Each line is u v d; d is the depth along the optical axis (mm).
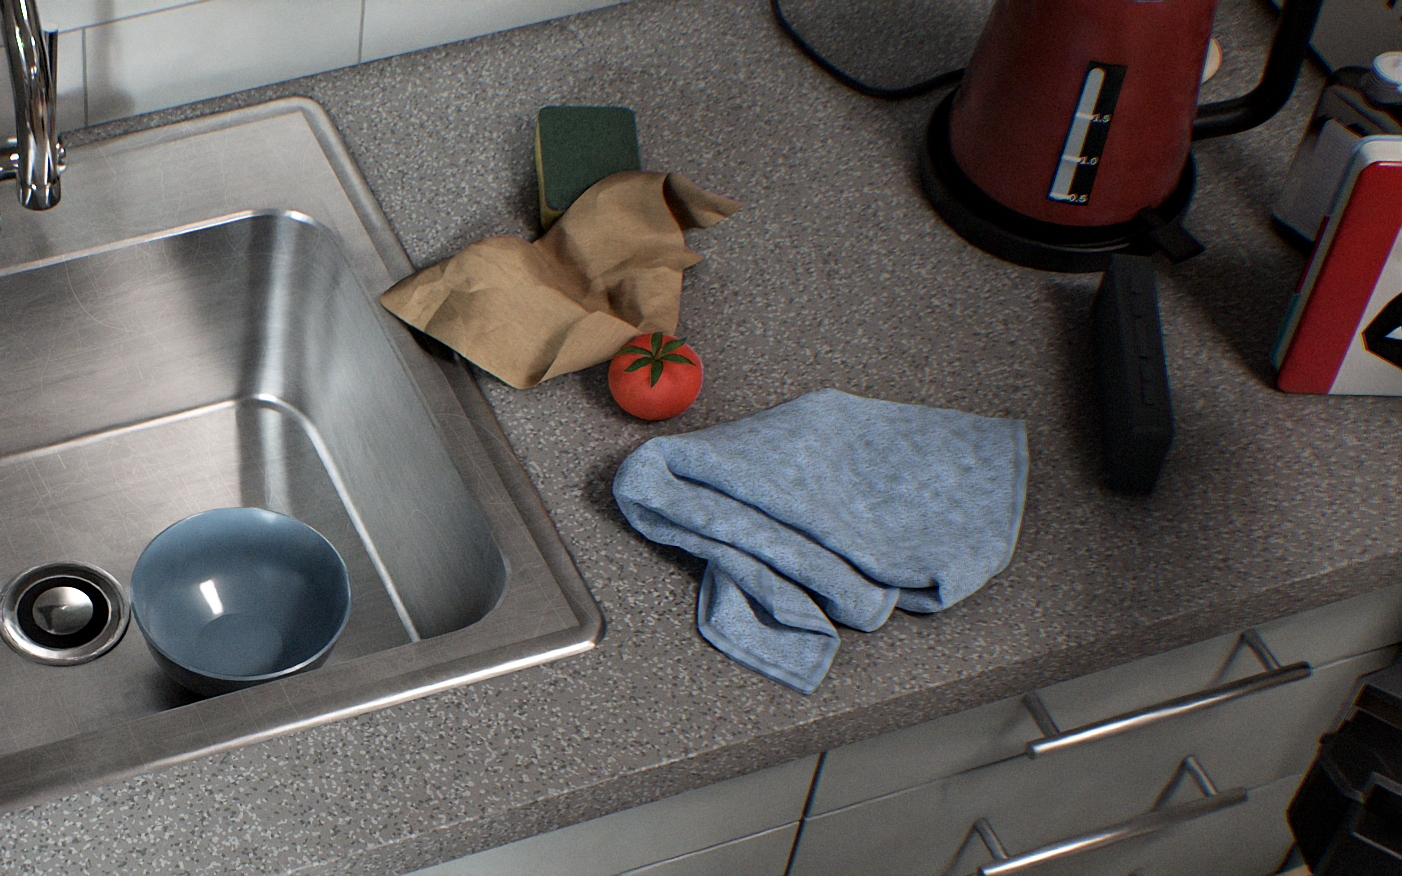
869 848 2026
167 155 2066
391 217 2035
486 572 1888
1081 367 1958
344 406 2074
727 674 1803
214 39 2062
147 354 2097
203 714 1778
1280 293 2001
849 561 1832
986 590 1844
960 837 2059
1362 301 1874
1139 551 1864
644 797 1786
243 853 1721
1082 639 1822
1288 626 1983
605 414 1929
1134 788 2091
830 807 1962
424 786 1751
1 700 1995
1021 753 1994
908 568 1813
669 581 1846
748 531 1820
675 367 1896
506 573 1849
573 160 2025
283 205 2038
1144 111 1925
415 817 1738
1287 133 2095
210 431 2142
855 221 2037
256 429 2143
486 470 1896
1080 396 1943
